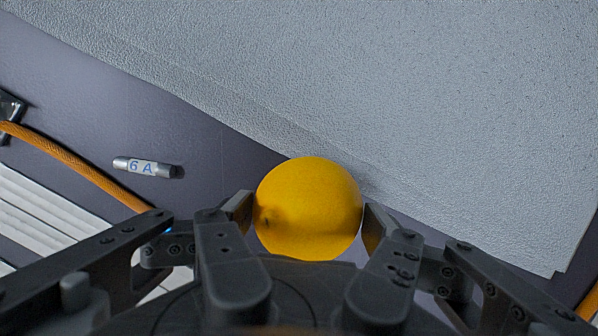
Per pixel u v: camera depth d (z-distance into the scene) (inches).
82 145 7.07
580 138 6.92
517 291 2.70
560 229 7.03
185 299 2.19
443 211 7.01
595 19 6.75
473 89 6.79
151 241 3.60
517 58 6.79
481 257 3.39
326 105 6.63
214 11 6.45
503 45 6.76
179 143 7.14
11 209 7.04
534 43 6.78
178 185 7.20
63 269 2.37
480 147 6.82
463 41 6.73
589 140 6.95
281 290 2.42
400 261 2.70
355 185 5.55
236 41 6.49
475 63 6.76
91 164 7.10
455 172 6.82
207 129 7.14
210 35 6.46
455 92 6.77
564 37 6.77
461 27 6.71
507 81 6.81
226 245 2.69
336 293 2.45
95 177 6.82
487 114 6.81
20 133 6.62
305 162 5.31
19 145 7.02
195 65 6.47
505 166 6.83
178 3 6.41
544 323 2.27
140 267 3.72
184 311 2.06
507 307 2.64
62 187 7.11
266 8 6.51
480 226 6.88
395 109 6.70
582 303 7.61
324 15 6.58
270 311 2.09
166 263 3.73
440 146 6.78
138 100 7.05
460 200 6.85
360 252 7.45
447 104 6.76
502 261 7.58
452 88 6.76
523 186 6.84
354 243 7.43
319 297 2.37
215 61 6.49
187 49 6.45
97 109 7.03
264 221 4.57
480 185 6.84
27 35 6.88
